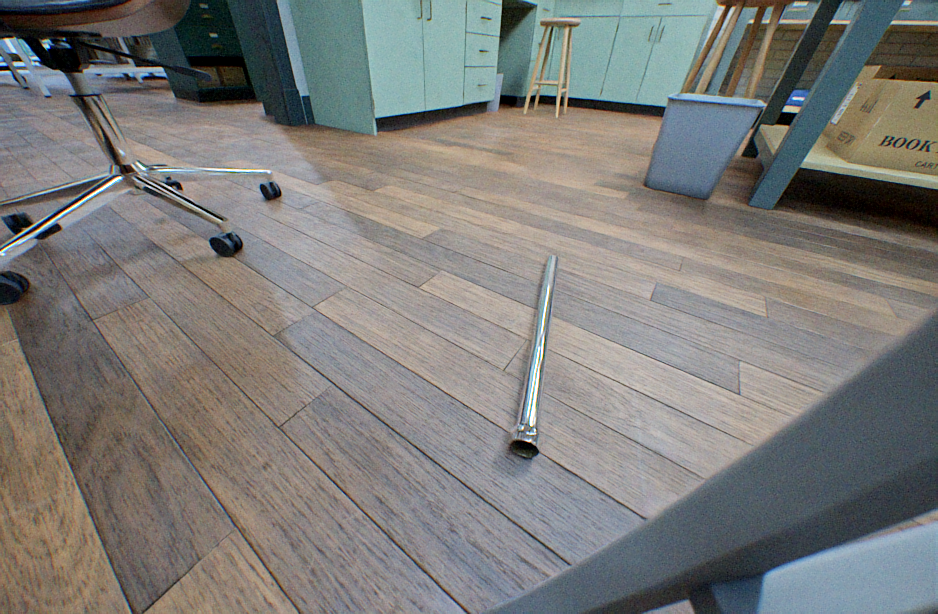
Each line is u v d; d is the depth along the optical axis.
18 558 0.283
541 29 2.838
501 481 0.353
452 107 2.357
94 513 0.314
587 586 0.168
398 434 0.394
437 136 1.853
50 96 2.895
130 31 0.652
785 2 1.213
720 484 0.109
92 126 0.652
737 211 1.038
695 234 0.886
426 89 1.993
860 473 0.075
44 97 2.906
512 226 0.889
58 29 0.483
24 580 0.271
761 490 0.096
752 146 1.654
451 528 0.316
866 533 0.097
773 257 0.791
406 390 0.445
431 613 0.266
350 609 0.266
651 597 0.140
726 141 1.000
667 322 0.578
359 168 1.294
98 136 0.664
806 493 0.085
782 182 1.007
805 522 0.085
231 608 0.264
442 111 2.286
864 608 0.118
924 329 0.066
